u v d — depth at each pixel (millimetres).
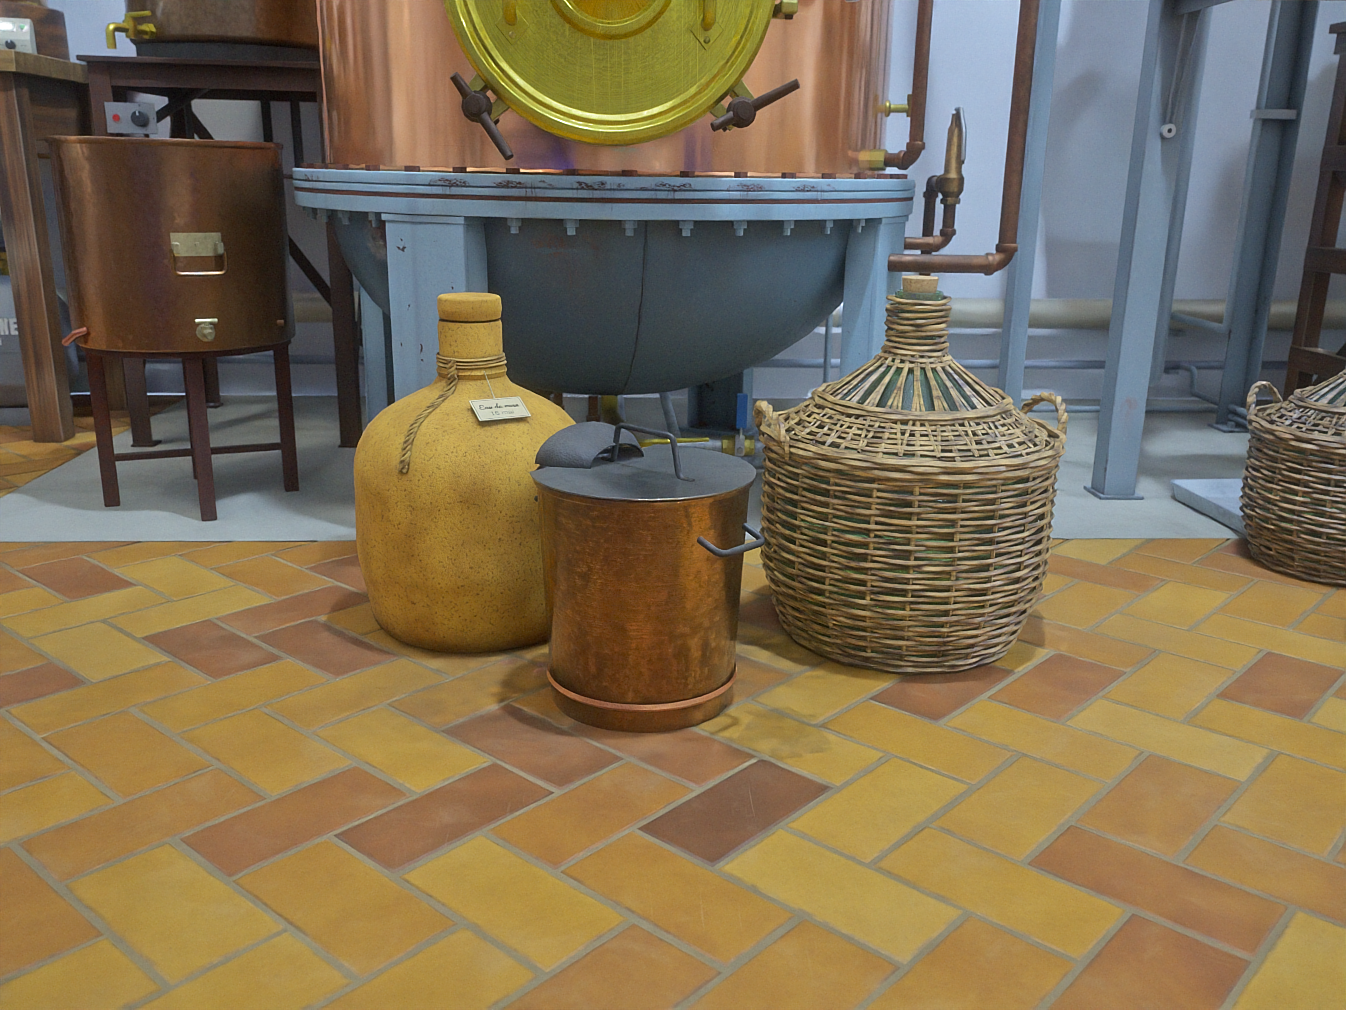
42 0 2931
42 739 1431
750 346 2245
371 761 1384
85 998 992
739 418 2270
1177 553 2199
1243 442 3125
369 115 2062
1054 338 3650
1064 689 1609
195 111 3328
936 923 1104
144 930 1079
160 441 2918
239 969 1028
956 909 1126
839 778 1363
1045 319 3488
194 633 1751
